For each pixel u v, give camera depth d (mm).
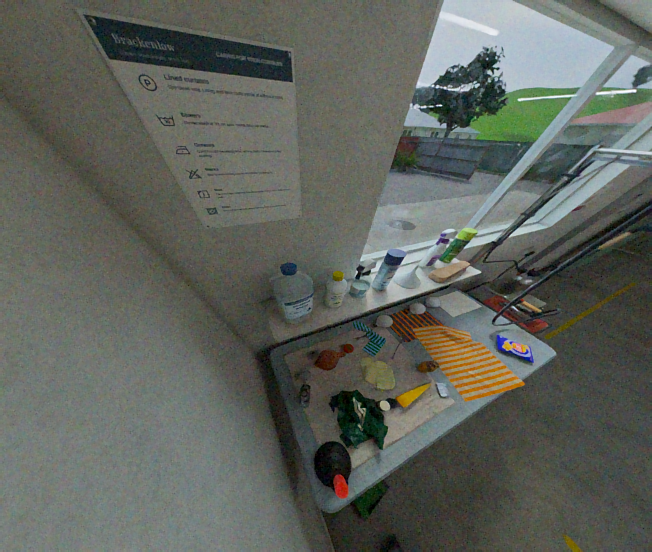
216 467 300
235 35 223
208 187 335
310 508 849
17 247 157
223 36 220
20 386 127
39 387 136
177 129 265
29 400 128
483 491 1129
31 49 185
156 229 359
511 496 1117
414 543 978
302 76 272
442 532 1008
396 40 280
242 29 222
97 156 257
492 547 976
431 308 1269
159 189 312
